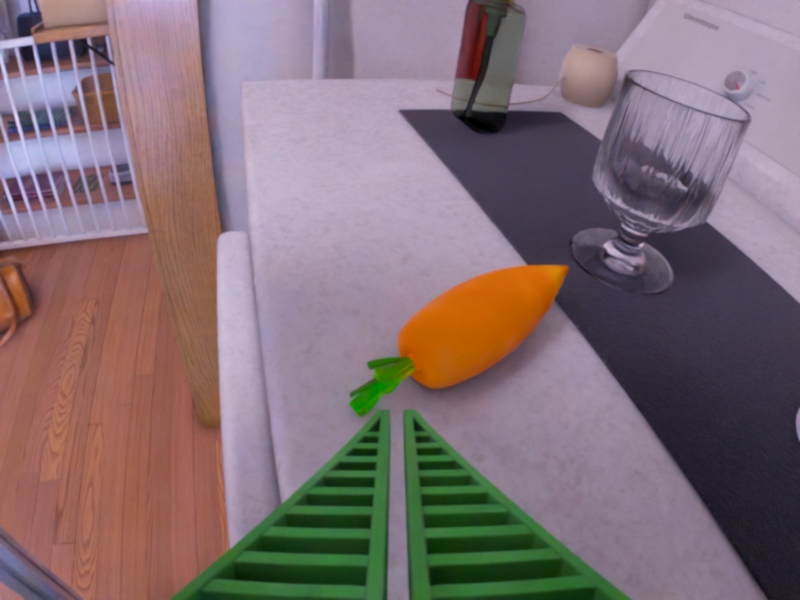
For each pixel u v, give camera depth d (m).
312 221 0.334
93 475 1.093
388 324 0.266
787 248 0.389
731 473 0.205
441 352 0.211
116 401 1.265
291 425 0.212
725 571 0.171
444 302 0.224
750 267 0.348
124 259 1.725
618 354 0.260
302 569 0.077
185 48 0.667
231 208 0.886
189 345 1.047
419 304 0.280
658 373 0.252
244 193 0.874
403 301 0.281
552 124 0.529
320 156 0.412
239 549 0.080
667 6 0.593
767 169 0.447
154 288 1.623
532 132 0.501
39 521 0.978
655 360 0.259
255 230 0.322
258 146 0.418
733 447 0.217
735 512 0.190
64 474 1.080
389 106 0.523
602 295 0.299
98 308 1.523
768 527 0.184
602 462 0.211
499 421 0.224
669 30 0.584
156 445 1.183
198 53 0.678
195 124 0.748
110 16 0.607
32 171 1.482
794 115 0.429
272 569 0.078
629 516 0.191
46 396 1.241
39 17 1.667
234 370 0.410
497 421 0.224
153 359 1.392
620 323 0.280
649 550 0.179
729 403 0.239
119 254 1.745
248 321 0.456
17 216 1.565
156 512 1.051
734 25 0.503
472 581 0.078
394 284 0.292
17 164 1.735
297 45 0.729
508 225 0.350
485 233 0.344
